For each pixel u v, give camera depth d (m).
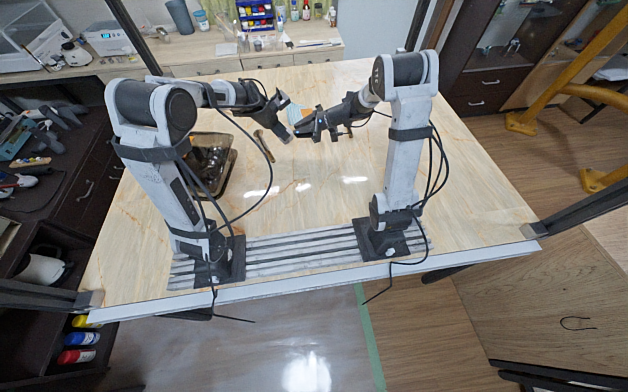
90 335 1.074
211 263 0.488
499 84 1.743
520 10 1.464
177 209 0.360
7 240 0.830
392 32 1.726
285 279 0.587
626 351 0.589
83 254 1.080
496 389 1.020
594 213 0.500
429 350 1.105
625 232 0.629
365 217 0.635
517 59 1.691
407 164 0.406
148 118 0.288
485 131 1.920
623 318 0.587
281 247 0.600
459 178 0.743
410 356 1.094
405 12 1.625
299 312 1.212
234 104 0.450
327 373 1.068
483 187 0.721
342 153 0.818
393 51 1.849
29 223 0.872
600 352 0.644
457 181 0.736
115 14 0.858
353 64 1.149
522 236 0.629
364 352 1.108
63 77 1.151
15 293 0.438
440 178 0.745
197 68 1.199
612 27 1.305
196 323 1.197
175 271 0.574
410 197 0.454
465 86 1.718
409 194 0.448
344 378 1.056
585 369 0.685
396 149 0.390
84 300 0.537
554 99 1.951
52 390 1.063
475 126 1.957
